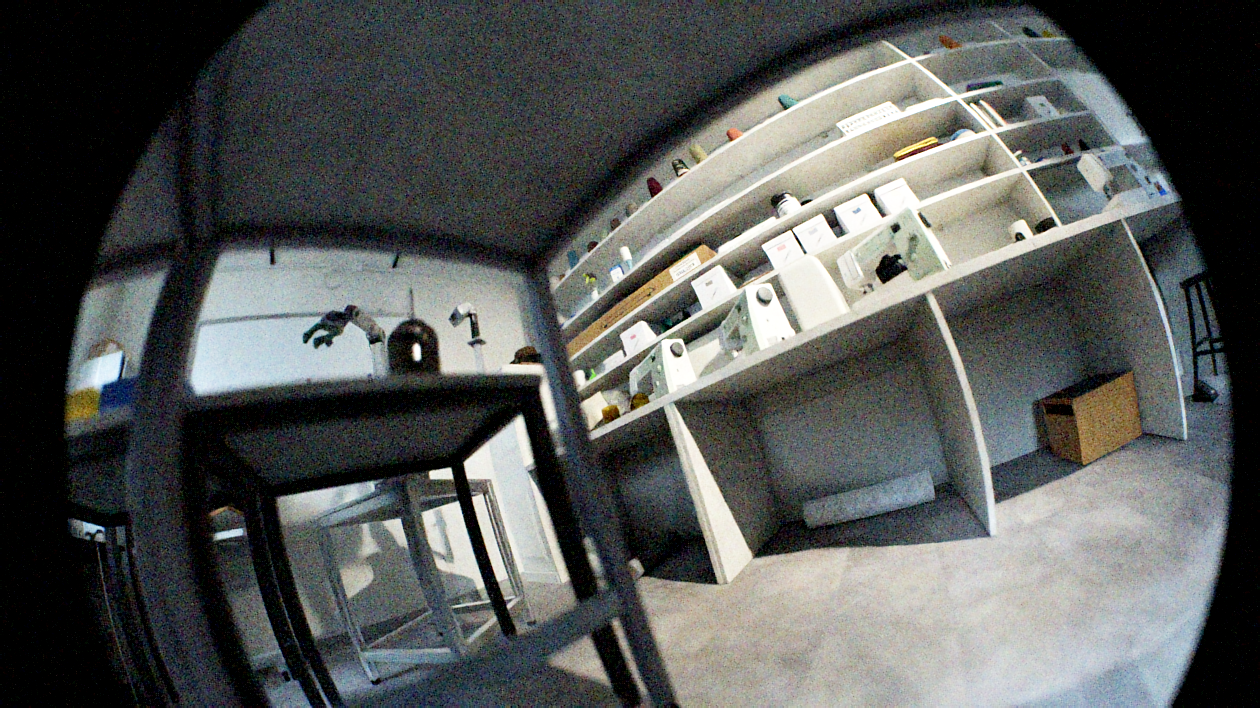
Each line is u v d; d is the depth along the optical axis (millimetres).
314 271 1355
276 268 1095
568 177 426
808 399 1521
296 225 230
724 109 315
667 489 2162
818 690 440
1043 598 267
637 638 521
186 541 96
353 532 1377
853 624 591
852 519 1257
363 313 826
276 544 466
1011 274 543
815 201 1079
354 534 1378
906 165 786
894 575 698
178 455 102
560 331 599
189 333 109
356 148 197
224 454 237
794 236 1325
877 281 1209
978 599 409
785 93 1106
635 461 2278
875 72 646
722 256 1408
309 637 454
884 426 1313
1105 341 359
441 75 168
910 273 736
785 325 1101
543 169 392
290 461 450
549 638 410
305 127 114
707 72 264
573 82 251
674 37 201
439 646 1082
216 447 209
